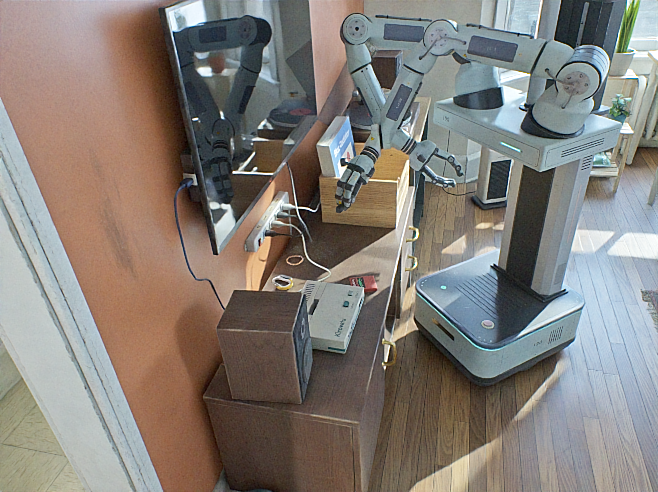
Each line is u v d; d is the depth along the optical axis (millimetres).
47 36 797
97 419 1000
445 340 2103
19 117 759
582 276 2609
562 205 1853
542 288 2065
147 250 1103
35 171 795
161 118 1112
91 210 923
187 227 1260
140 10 1012
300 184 2143
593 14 1536
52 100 816
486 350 1902
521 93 1873
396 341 2299
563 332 2068
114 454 1061
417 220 2983
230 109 1271
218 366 1430
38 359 933
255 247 1621
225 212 1293
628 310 2383
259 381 1288
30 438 1986
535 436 1862
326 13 2303
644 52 3569
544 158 1481
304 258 1864
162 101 1110
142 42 1026
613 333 2267
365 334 1517
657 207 3118
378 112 1771
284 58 1615
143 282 1099
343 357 1445
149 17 1042
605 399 1980
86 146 897
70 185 868
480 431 1891
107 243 973
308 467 1428
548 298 2077
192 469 1404
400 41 1715
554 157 1497
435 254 2844
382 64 2603
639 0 2931
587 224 3007
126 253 1033
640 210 3101
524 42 1434
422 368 2159
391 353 2240
